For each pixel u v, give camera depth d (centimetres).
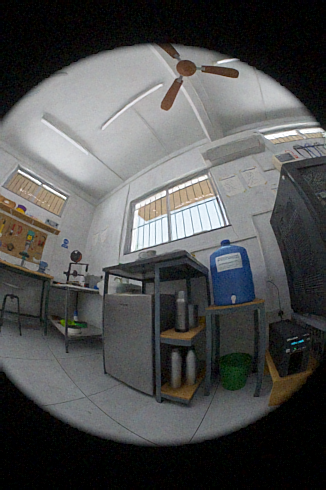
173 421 23.6
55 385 33.0
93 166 218.0
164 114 136.6
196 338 54.8
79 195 266.0
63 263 209.0
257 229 92.1
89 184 260.5
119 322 73.7
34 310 136.2
